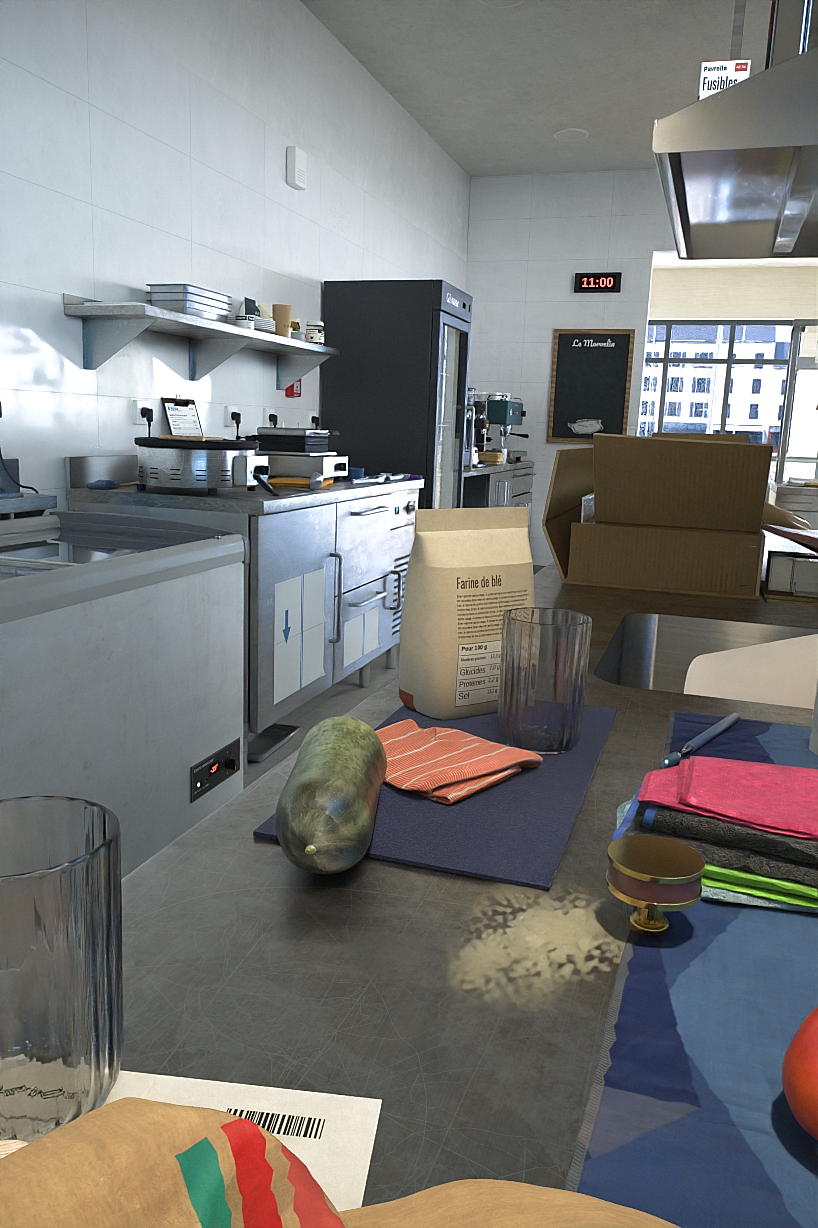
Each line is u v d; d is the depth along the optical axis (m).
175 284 3.159
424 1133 0.318
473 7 4.184
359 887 0.486
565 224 6.866
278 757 3.179
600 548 1.454
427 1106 0.331
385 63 4.872
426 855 0.517
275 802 0.590
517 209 6.954
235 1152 0.259
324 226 4.647
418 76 5.036
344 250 4.911
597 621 1.192
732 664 0.965
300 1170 0.241
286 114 4.162
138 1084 0.336
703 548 1.405
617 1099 0.337
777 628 1.216
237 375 3.966
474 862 0.511
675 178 1.194
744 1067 0.357
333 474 3.732
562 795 0.610
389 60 4.829
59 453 2.944
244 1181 0.247
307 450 3.681
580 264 6.882
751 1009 0.393
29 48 2.657
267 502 2.782
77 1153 0.245
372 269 5.313
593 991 0.403
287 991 0.395
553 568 1.637
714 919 0.465
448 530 0.759
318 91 4.445
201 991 0.393
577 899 0.482
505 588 0.765
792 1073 0.313
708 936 0.449
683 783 0.556
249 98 3.845
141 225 3.232
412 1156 0.308
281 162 4.155
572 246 6.877
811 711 0.832
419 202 5.978
